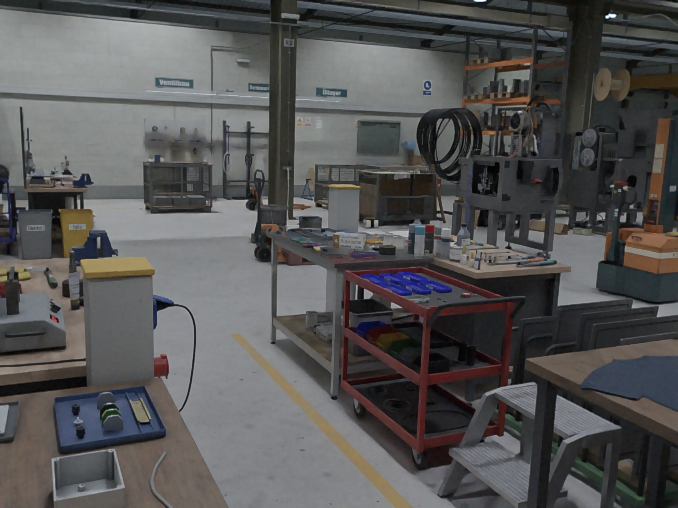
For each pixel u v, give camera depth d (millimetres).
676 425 1878
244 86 16282
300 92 16899
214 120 16126
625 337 3323
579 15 15670
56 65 14507
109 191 15416
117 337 2059
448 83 18641
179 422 1793
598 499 3176
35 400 1908
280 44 12674
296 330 4935
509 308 3337
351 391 3934
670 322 3434
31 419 1785
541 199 9160
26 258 8260
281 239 4902
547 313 4404
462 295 3512
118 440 1653
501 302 3169
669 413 1960
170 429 1750
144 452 1623
